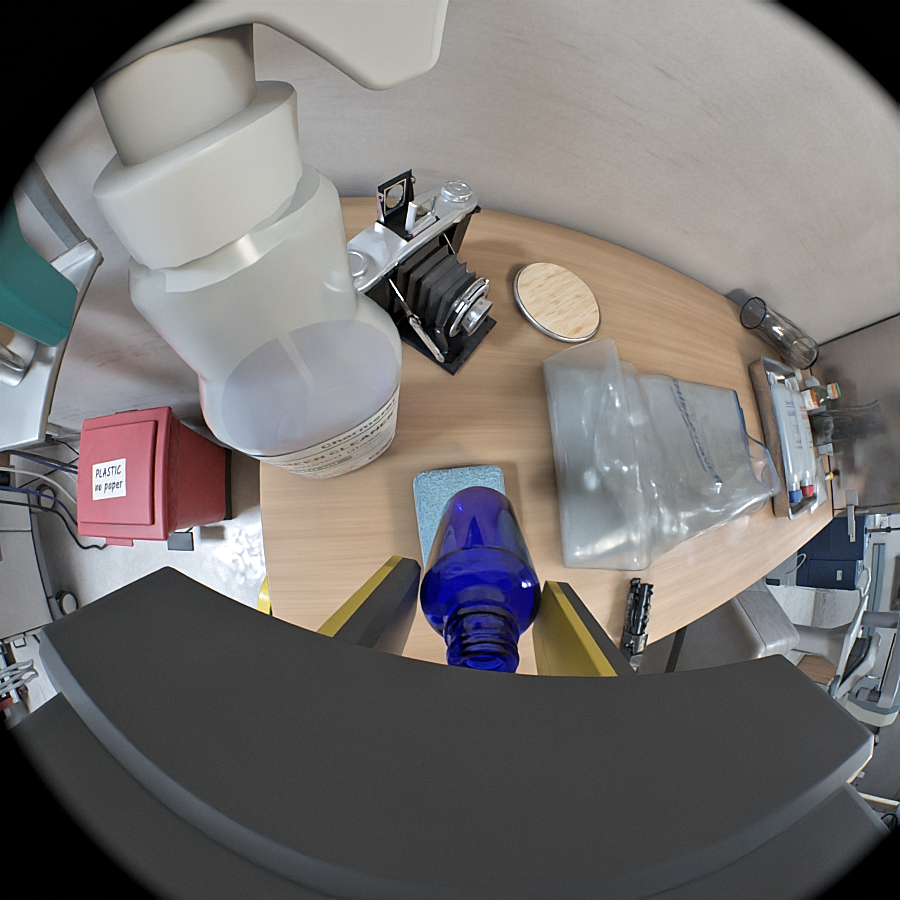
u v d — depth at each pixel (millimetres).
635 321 327
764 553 367
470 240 274
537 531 253
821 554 1127
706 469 332
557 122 177
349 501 212
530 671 234
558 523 259
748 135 127
